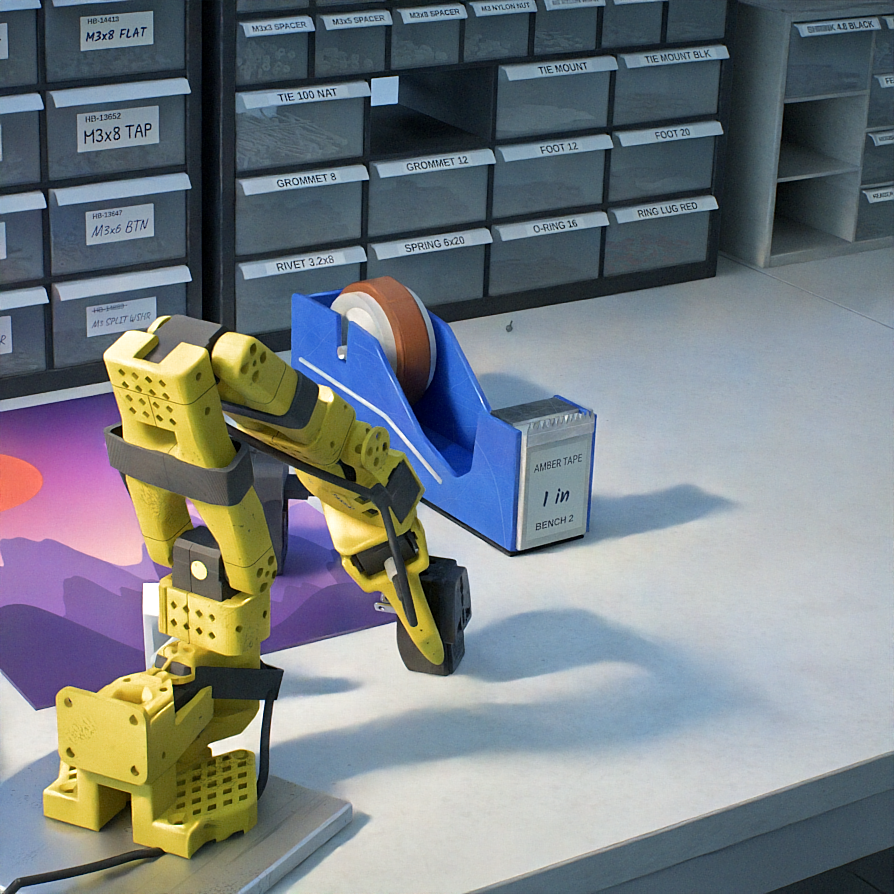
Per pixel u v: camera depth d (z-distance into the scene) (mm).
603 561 1454
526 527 1444
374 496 1180
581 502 1465
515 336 1864
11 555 1420
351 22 1724
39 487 1524
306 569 1419
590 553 1465
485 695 1277
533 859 1117
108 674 1276
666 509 1537
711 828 1169
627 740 1234
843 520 1531
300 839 1103
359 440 1171
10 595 1366
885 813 1259
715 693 1289
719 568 1450
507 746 1223
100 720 1061
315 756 1205
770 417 1710
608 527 1505
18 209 1621
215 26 1684
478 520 1472
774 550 1480
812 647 1349
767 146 2032
